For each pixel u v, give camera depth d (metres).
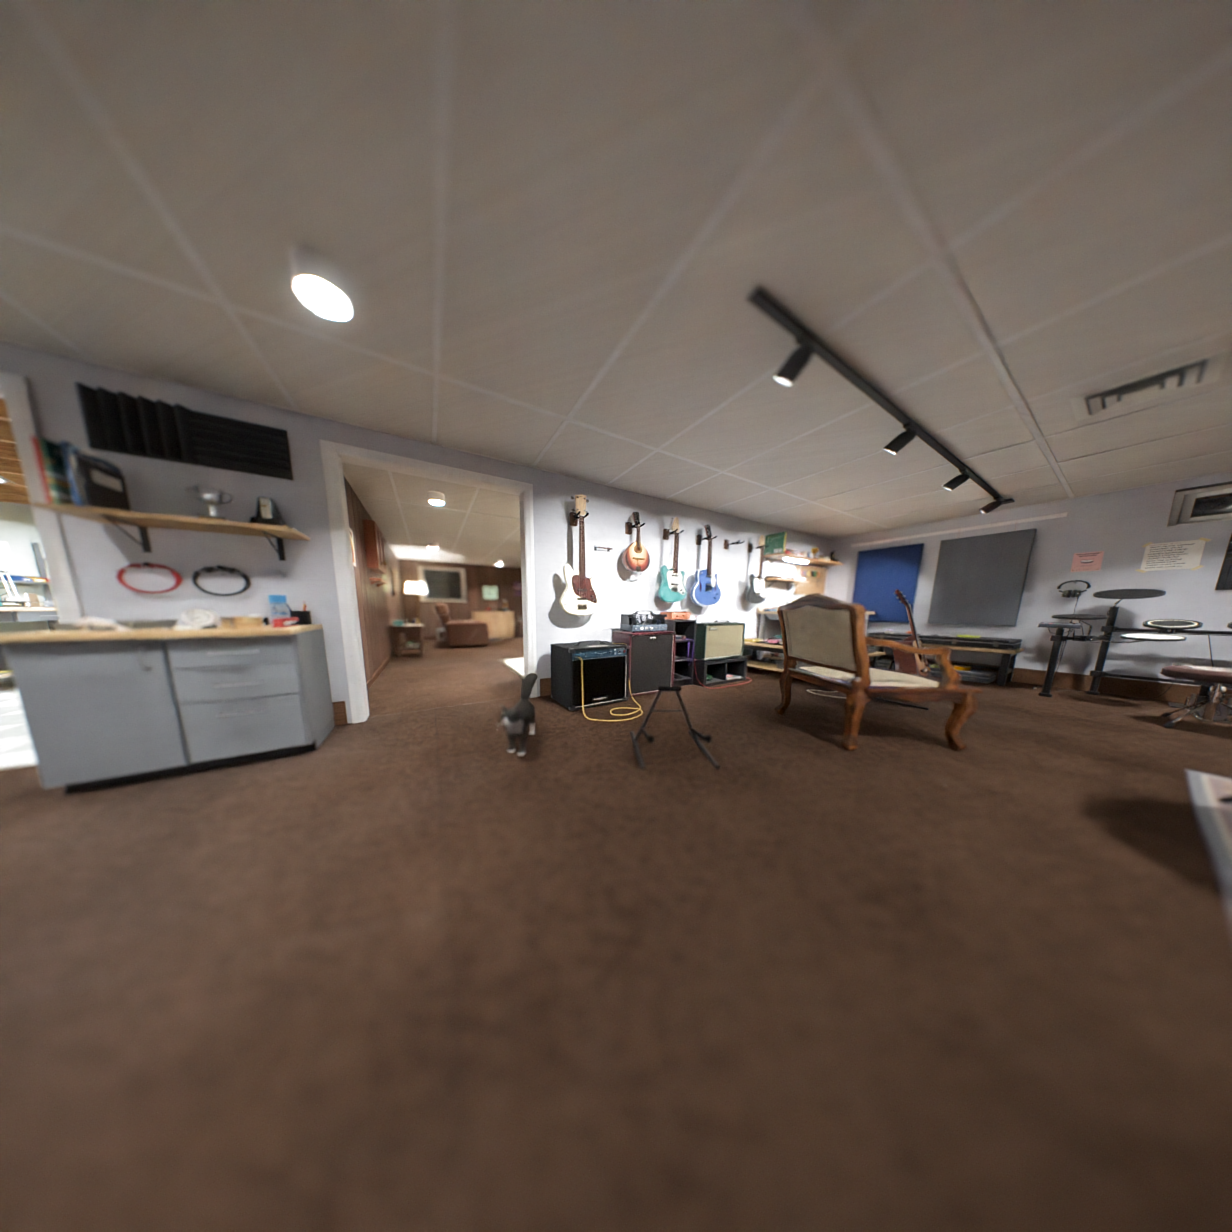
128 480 1.329
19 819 0.992
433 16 0.513
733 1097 0.436
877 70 0.562
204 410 1.407
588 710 2.084
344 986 0.561
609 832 0.951
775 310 1.000
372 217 0.778
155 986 0.559
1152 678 2.342
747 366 1.248
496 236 0.817
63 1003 0.535
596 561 2.507
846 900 0.733
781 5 0.502
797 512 3.121
